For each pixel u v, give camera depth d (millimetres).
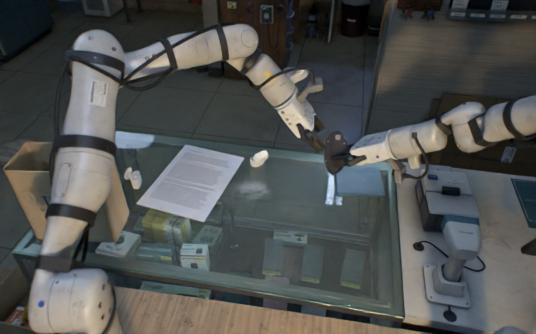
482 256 1084
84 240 758
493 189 1272
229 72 3735
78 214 687
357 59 4060
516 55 2167
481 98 2323
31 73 3837
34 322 635
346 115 3325
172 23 4729
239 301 1311
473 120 884
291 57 4097
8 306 1678
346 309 986
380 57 2296
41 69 3896
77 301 632
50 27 4625
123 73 792
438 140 962
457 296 977
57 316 632
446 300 976
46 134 3131
